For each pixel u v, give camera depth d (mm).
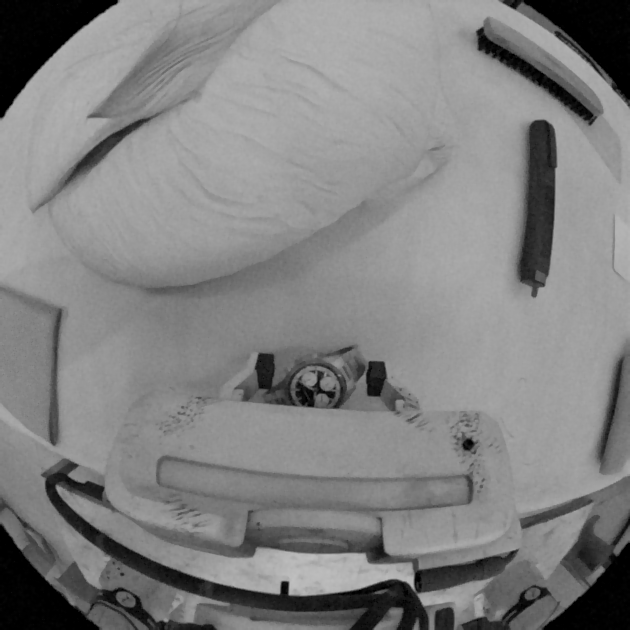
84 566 376
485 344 230
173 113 95
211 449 123
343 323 222
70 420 214
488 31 176
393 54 91
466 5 205
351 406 226
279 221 126
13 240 199
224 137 93
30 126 187
